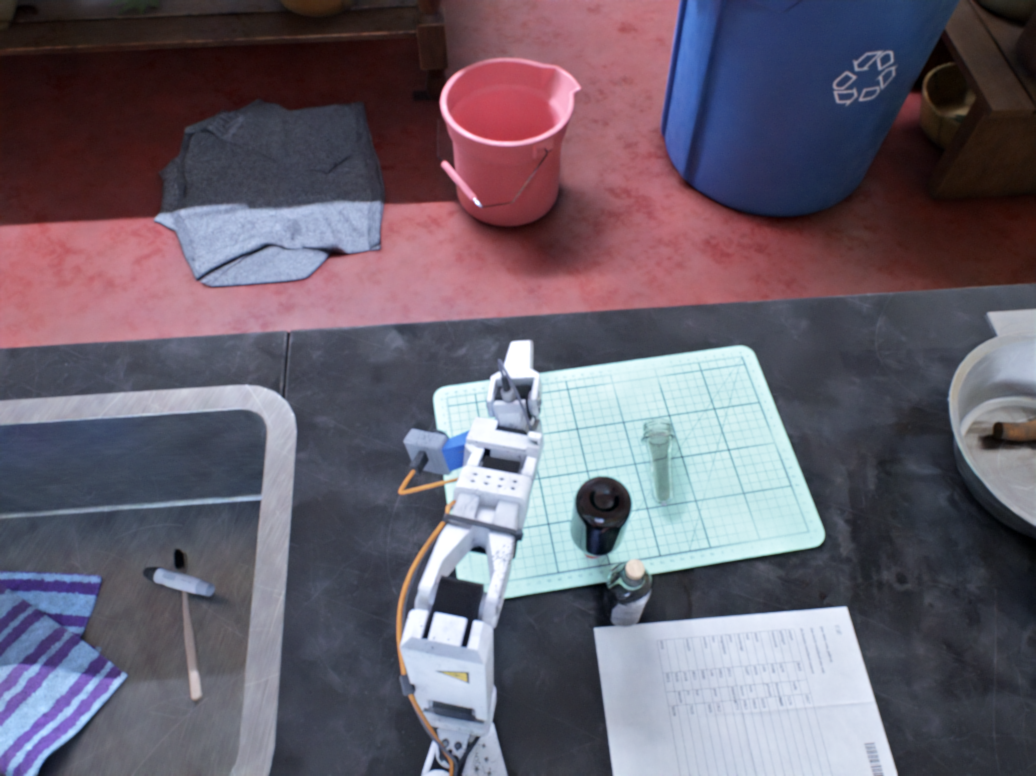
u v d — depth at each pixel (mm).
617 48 2559
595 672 720
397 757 682
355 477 819
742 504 804
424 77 2474
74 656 892
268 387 875
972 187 2187
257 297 2016
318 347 904
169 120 2359
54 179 2227
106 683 886
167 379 879
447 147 2310
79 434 873
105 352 897
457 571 765
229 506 1004
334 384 878
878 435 850
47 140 2309
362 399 868
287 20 2257
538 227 2150
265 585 758
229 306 2000
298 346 904
